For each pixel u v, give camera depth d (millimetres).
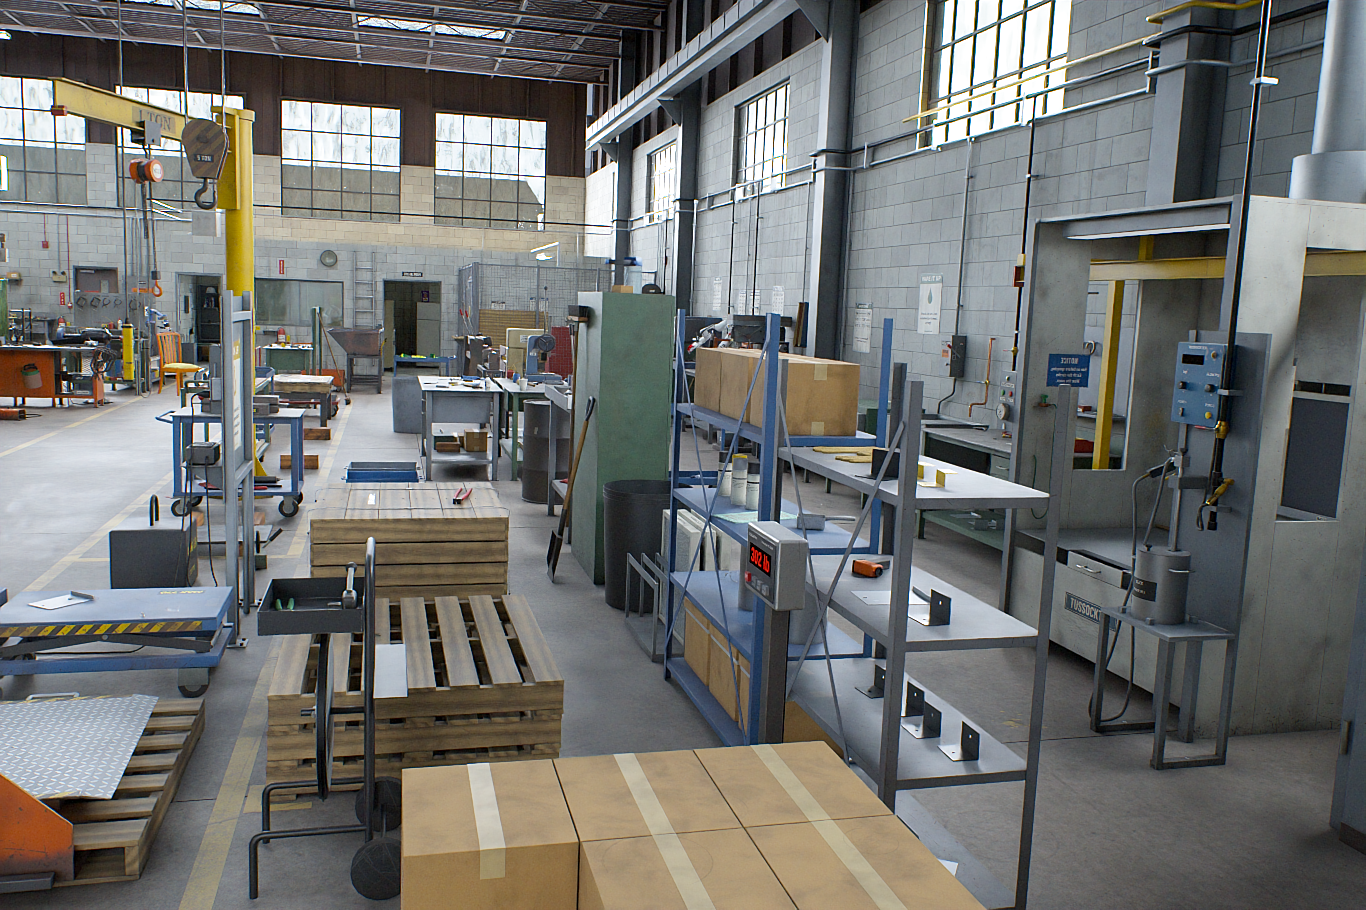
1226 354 4416
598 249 26743
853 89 11979
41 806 3189
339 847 3556
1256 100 4274
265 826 3528
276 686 3875
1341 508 4827
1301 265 4598
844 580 3527
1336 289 5320
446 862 2083
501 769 2458
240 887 3296
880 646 3996
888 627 3017
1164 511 6350
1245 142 6497
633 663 5496
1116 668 5254
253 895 3210
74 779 3524
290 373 23739
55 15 23484
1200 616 4652
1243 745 4746
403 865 2063
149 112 8039
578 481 7589
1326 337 5376
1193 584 4694
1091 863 3654
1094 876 3569
